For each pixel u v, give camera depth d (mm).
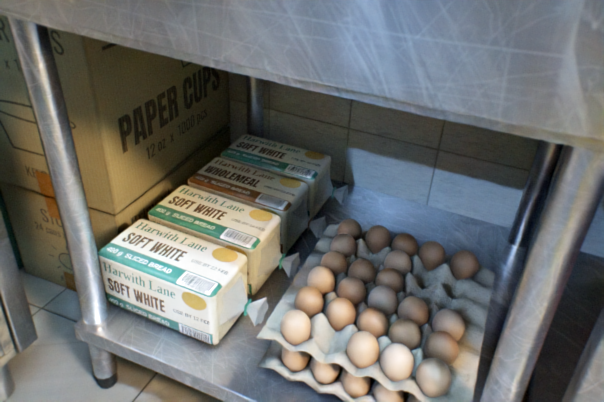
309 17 459
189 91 1125
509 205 1153
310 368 825
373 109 1174
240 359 858
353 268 872
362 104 1180
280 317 821
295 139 1298
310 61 478
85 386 1001
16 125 976
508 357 584
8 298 873
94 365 964
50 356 1052
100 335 889
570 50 393
